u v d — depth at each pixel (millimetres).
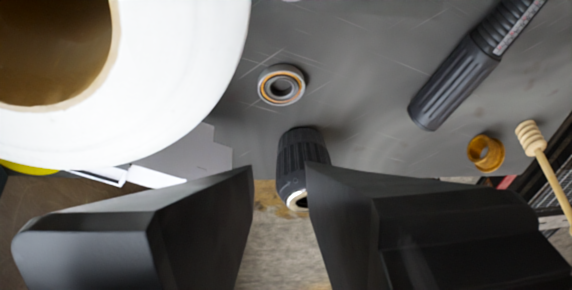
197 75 117
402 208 58
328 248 101
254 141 306
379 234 57
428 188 65
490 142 300
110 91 118
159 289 62
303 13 221
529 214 56
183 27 103
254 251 2550
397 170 348
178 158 236
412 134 310
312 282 3082
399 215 56
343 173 95
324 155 280
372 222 62
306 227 2325
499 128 310
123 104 123
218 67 115
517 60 252
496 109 292
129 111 126
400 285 51
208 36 106
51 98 124
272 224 2272
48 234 58
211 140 259
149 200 73
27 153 140
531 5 191
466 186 64
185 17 101
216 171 246
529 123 302
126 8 96
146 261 59
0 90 121
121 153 143
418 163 342
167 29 103
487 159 300
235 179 109
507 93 278
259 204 2091
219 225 94
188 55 111
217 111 278
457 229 57
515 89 275
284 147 285
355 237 74
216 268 91
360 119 293
